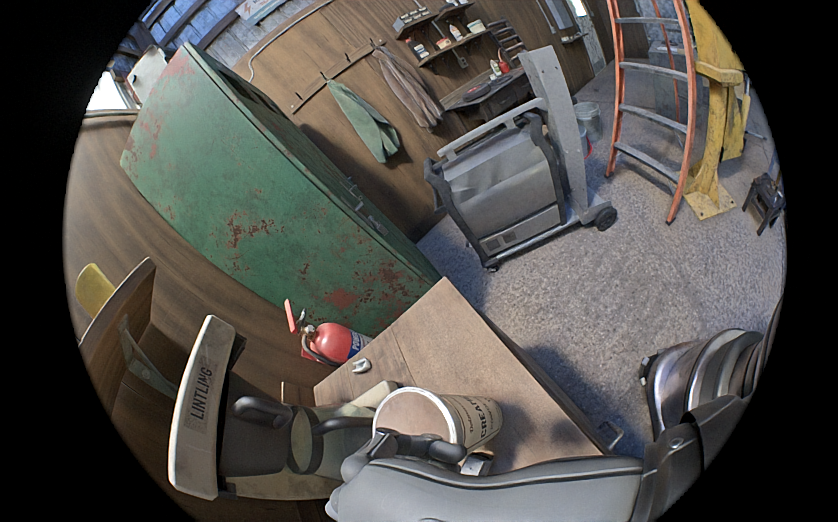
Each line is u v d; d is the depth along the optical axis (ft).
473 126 6.006
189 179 1.001
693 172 1.895
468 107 4.700
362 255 2.149
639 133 3.699
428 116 4.904
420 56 4.039
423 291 2.766
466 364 0.933
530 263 4.173
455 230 6.383
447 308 1.235
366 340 2.096
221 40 1.934
